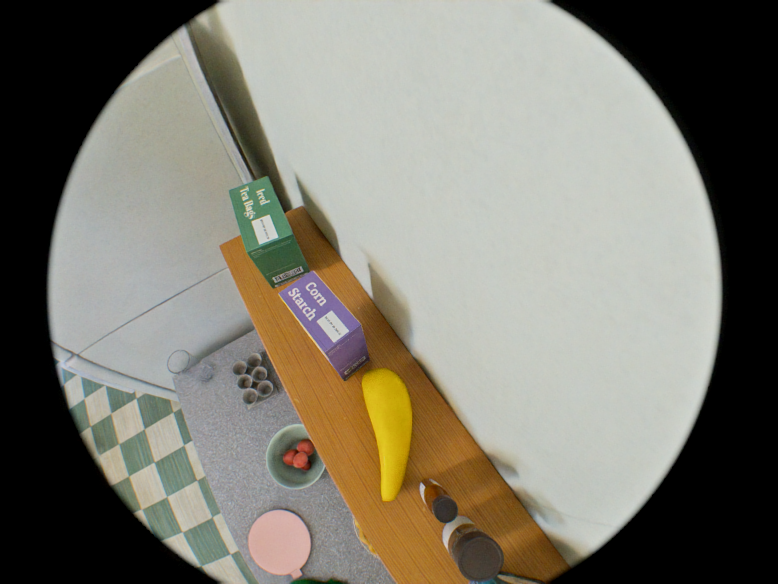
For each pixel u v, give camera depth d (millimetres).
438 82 124
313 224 580
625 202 84
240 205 458
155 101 405
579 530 232
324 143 297
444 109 131
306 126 318
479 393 285
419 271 258
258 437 832
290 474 766
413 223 220
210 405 876
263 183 481
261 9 242
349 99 202
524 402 212
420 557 322
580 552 252
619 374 119
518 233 133
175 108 433
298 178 508
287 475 761
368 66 161
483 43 94
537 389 187
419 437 393
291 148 436
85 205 444
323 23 172
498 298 175
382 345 457
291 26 213
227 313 917
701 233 66
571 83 78
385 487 344
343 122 231
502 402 247
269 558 669
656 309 91
